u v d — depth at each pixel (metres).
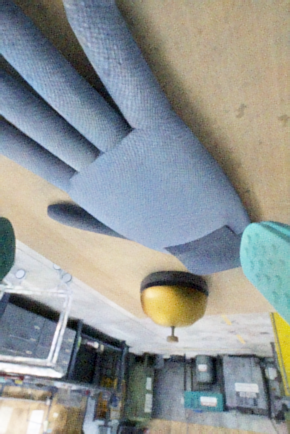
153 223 0.179
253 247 0.071
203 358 5.466
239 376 4.881
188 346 5.025
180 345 5.023
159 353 5.947
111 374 5.429
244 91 0.123
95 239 0.249
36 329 3.354
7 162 0.177
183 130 0.128
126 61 0.103
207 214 0.167
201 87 0.124
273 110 0.130
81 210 0.200
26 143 0.148
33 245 0.271
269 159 0.154
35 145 0.150
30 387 3.692
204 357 5.473
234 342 4.404
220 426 5.118
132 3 0.101
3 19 0.098
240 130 0.140
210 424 5.210
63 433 4.205
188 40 0.109
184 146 0.131
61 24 0.109
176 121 0.125
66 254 0.281
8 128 0.144
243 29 0.104
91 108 0.120
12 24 0.099
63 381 3.538
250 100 0.127
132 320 3.917
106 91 0.130
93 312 3.776
